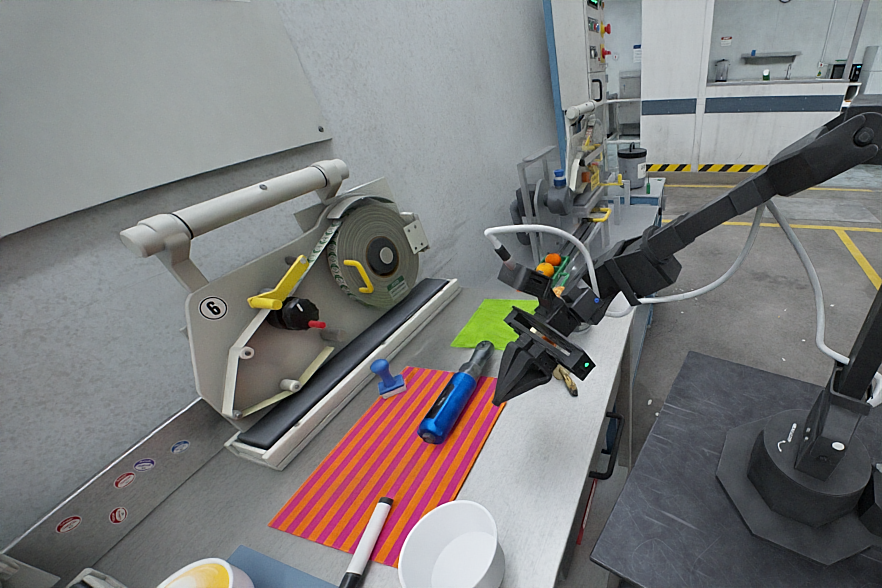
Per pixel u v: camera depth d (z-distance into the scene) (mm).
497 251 335
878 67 5660
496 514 423
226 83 482
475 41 1052
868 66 5819
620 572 400
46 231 348
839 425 335
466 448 496
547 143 1670
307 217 556
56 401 370
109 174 383
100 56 356
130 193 404
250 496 459
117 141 385
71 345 379
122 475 414
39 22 306
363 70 711
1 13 280
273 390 529
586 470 462
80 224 374
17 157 312
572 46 1391
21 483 345
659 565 402
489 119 1183
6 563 266
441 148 976
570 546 542
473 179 1140
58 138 338
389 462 486
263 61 523
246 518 434
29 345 346
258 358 503
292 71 567
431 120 923
